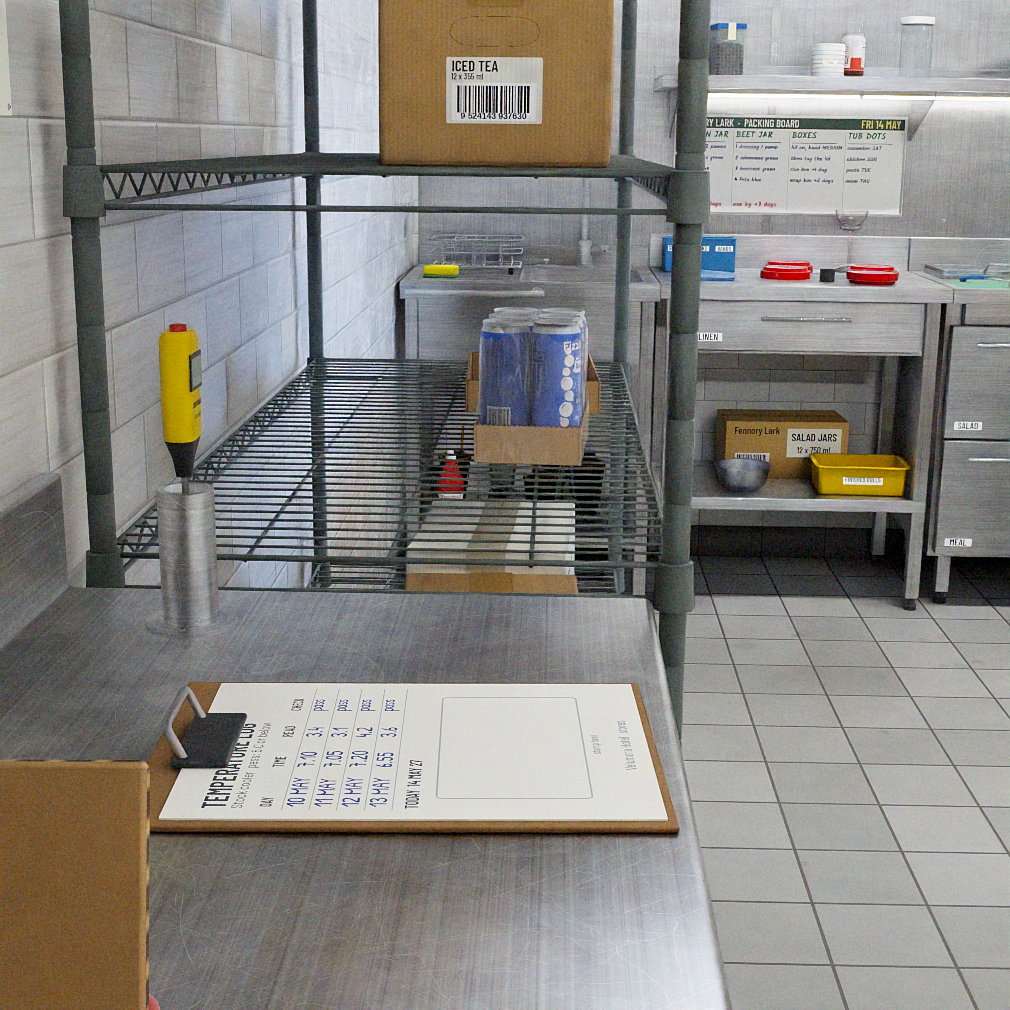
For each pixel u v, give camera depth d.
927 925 2.483
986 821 2.867
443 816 0.827
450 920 0.727
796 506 4.095
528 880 0.767
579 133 1.330
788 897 2.574
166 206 1.249
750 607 4.175
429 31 1.317
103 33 1.399
